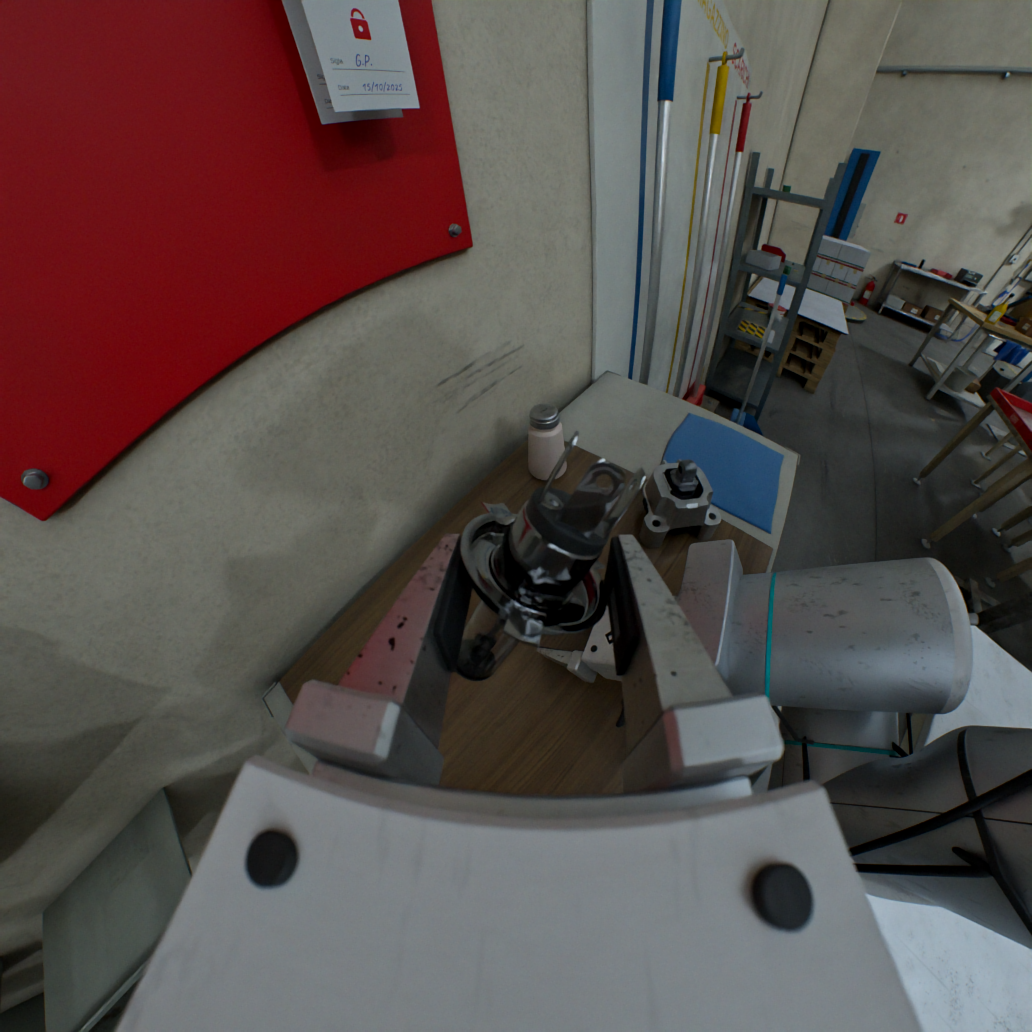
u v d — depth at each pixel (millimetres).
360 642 381
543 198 336
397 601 71
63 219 72
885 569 133
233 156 113
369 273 240
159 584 207
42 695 131
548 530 74
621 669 73
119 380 128
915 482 1413
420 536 501
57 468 113
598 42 215
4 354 75
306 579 360
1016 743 64
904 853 78
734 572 201
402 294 289
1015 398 801
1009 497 1209
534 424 439
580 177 354
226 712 311
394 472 404
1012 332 1185
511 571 82
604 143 329
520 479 513
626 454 528
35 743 128
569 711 316
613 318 615
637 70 275
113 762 190
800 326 2250
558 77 228
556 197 349
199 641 258
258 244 158
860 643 123
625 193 428
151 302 124
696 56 329
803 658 146
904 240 2791
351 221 198
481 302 371
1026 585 872
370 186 189
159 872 184
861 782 118
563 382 609
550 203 349
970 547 1084
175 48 64
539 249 387
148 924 150
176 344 149
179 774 265
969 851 57
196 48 69
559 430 446
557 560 75
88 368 110
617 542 88
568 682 335
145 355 136
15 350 78
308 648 403
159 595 209
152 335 134
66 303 89
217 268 146
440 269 303
